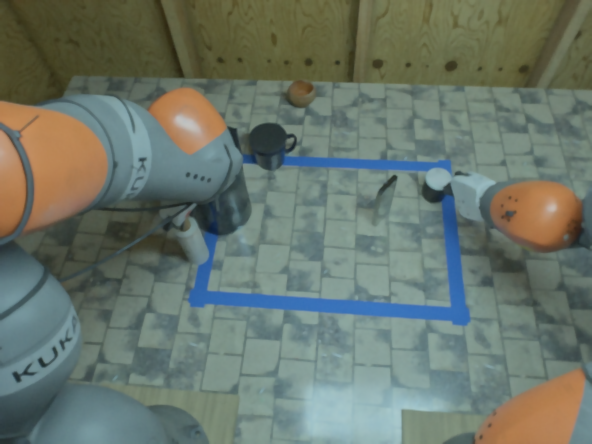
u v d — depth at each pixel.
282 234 1.199
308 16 1.507
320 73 1.702
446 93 1.441
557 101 1.404
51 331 0.459
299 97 1.385
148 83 1.525
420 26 1.491
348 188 1.266
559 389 0.546
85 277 1.157
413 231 1.186
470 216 1.037
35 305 0.446
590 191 0.678
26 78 1.706
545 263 1.123
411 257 1.148
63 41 1.708
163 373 1.024
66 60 1.786
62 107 0.444
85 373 1.031
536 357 1.007
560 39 1.377
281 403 0.980
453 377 0.992
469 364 1.005
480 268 1.124
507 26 1.455
